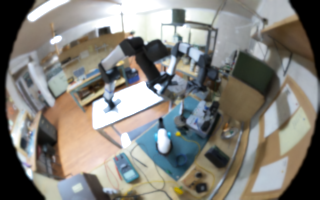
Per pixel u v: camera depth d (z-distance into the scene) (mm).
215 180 294
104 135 628
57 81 1873
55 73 1761
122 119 641
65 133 1154
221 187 229
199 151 458
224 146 458
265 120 271
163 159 438
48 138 658
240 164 260
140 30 4167
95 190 172
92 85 2129
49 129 777
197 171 350
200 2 1421
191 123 569
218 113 681
